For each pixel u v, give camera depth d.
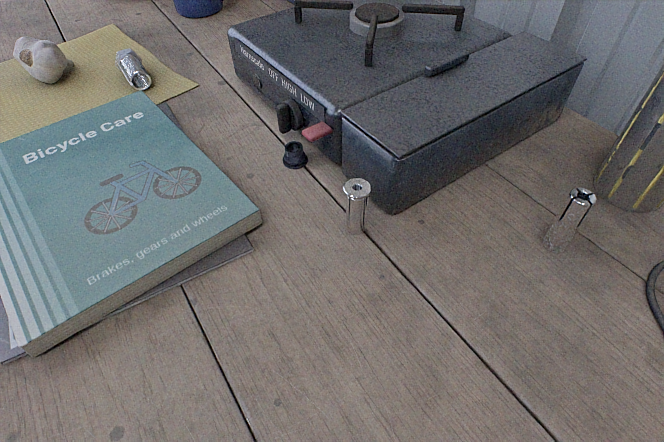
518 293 0.353
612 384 0.301
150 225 0.377
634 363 0.311
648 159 0.372
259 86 0.524
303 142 0.494
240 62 0.545
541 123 0.486
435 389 0.301
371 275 0.368
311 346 0.325
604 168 0.419
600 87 0.598
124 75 0.602
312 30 0.522
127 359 0.321
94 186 0.412
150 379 0.310
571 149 0.478
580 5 0.595
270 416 0.291
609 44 0.563
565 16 0.605
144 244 0.363
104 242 0.365
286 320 0.340
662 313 0.332
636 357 0.314
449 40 0.498
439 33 0.510
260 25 0.534
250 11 0.745
